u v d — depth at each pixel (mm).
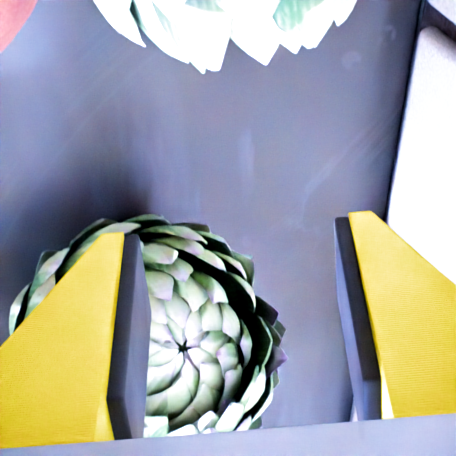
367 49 476
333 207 536
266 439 77
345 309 134
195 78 435
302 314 582
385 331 118
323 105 485
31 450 78
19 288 460
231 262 412
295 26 301
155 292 389
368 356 118
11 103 397
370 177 536
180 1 283
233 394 405
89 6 387
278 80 460
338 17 322
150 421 376
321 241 549
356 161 522
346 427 77
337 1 299
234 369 397
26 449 78
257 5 284
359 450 75
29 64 390
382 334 118
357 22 462
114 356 122
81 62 401
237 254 437
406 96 518
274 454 76
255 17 287
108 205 456
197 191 478
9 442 108
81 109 416
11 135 406
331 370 635
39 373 117
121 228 404
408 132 505
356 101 494
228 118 459
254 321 428
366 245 134
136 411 125
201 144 461
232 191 490
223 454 76
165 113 439
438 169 493
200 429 386
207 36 294
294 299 570
